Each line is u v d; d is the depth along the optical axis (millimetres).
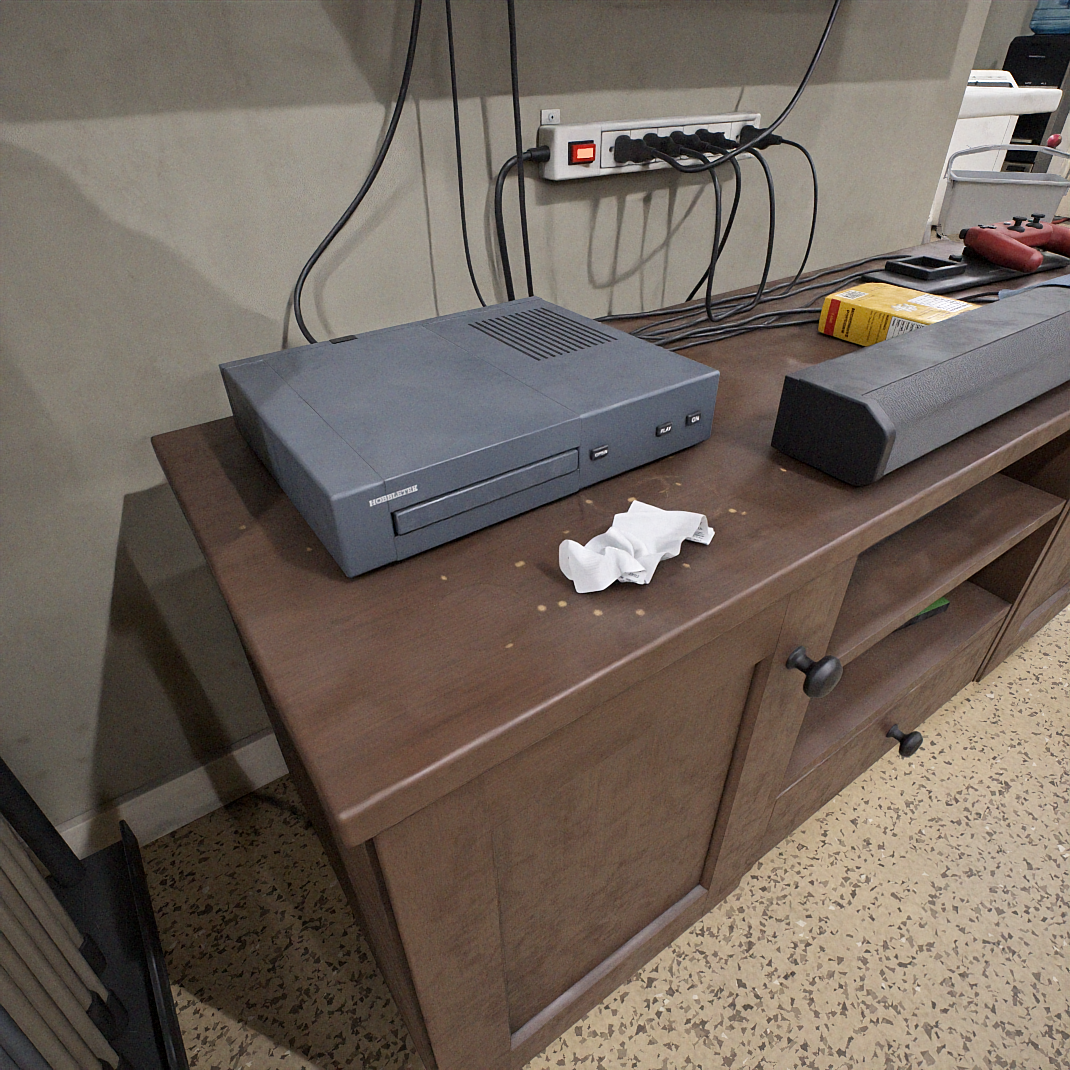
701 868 638
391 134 600
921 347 525
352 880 518
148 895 664
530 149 695
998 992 695
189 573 720
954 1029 670
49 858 638
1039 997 691
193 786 842
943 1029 670
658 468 501
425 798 298
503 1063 554
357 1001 700
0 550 604
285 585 395
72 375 573
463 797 330
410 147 643
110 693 733
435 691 327
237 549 425
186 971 724
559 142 692
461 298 750
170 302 589
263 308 636
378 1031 677
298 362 518
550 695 324
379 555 394
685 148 713
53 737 718
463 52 629
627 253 853
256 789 908
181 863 824
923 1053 654
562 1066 651
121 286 563
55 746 725
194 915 773
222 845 843
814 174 771
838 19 867
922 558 672
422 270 708
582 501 465
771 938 744
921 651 782
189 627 750
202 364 629
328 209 627
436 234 698
